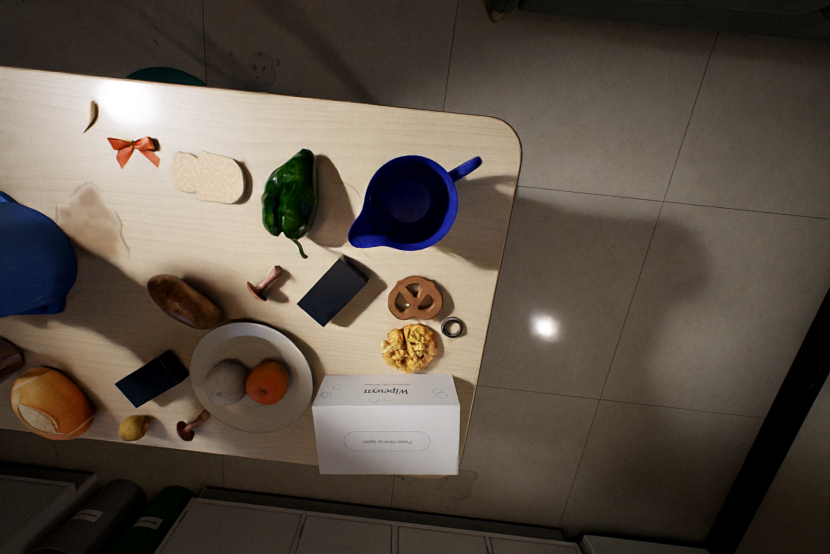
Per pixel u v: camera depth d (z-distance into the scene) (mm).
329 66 1060
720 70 1018
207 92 417
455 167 429
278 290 485
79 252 482
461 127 416
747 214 1128
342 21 1025
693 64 1017
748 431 1354
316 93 1082
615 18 862
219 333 491
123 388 509
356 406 442
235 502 1439
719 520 1464
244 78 1079
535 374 1324
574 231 1167
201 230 466
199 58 1069
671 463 1411
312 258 470
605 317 1248
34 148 445
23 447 1535
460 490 1497
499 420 1389
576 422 1376
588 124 1074
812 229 1132
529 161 1111
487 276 466
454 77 1053
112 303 502
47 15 1054
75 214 467
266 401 482
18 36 1073
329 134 425
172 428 560
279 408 530
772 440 1301
